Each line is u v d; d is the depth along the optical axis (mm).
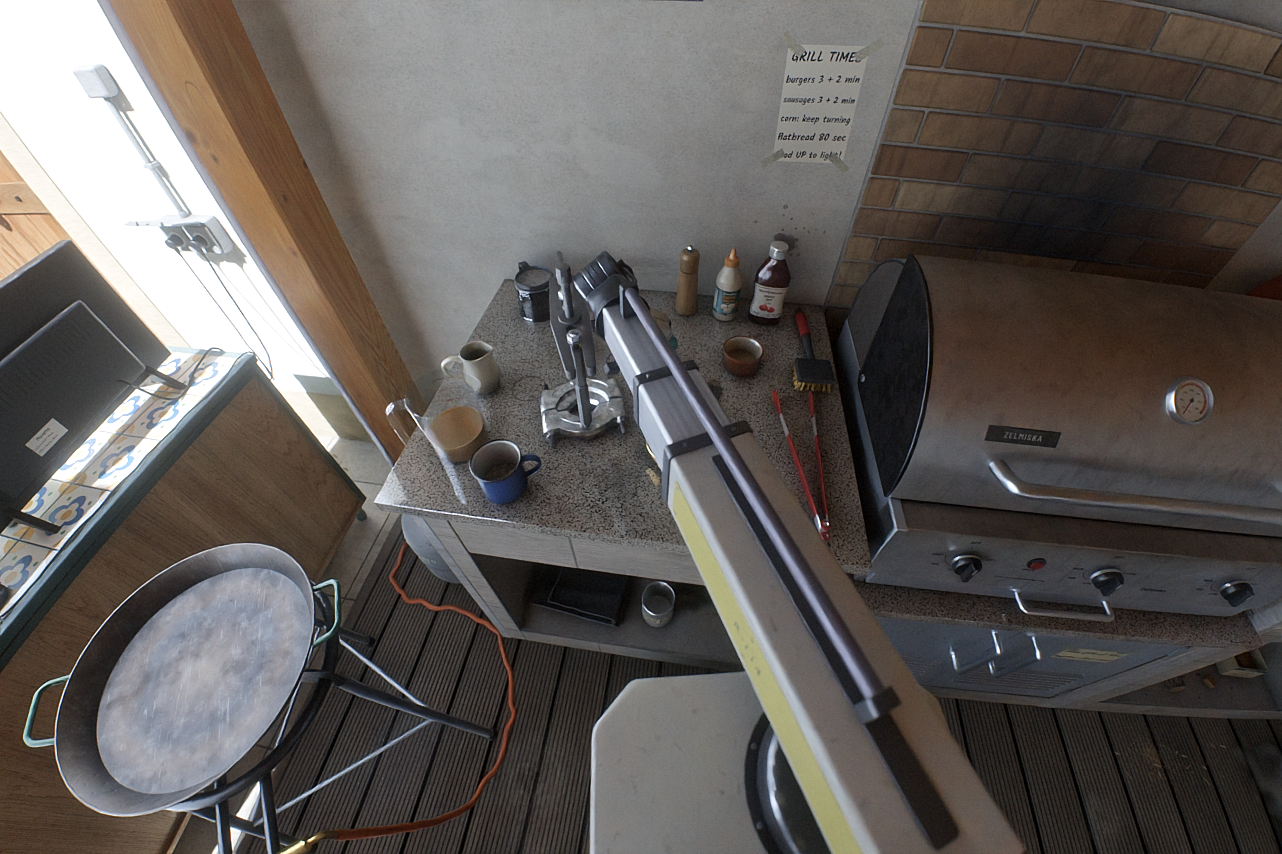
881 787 282
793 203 1038
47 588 796
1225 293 727
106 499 905
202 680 724
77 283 918
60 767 594
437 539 981
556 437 911
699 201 1066
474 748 1302
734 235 1115
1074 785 1226
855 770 288
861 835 268
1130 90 756
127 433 1028
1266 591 751
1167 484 685
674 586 1524
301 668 703
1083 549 738
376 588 1609
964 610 871
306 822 1173
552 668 1448
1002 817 269
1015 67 768
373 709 1362
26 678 768
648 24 831
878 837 265
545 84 928
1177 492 690
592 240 1177
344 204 1190
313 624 748
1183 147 800
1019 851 257
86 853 858
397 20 871
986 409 682
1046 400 671
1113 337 672
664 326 800
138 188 1223
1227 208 858
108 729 668
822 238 1088
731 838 378
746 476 404
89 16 900
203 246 1269
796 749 333
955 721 1339
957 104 825
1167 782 1202
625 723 436
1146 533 747
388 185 1136
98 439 1015
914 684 321
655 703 447
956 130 856
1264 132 750
